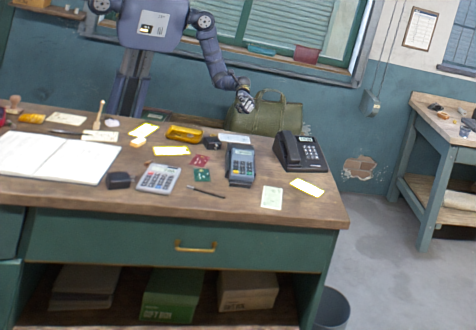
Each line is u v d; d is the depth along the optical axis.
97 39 2.876
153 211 1.295
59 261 1.266
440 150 3.130
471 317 2.544
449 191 3.423
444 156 3.019
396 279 2.687
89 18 2.789
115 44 2.912
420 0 3.555
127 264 1.326
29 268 1.307
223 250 1.389
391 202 3.613
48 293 1.450
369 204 3.481
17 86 2.772
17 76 2.765
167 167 1.472
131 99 2.256
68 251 1.250
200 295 1.614
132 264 1.330
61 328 1.347
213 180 1.509
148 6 2.059
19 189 1.197
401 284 2.654
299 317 1.624
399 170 3.597
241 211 1.382
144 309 1.445
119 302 1.491
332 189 1.679
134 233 1.299
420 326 2.365
